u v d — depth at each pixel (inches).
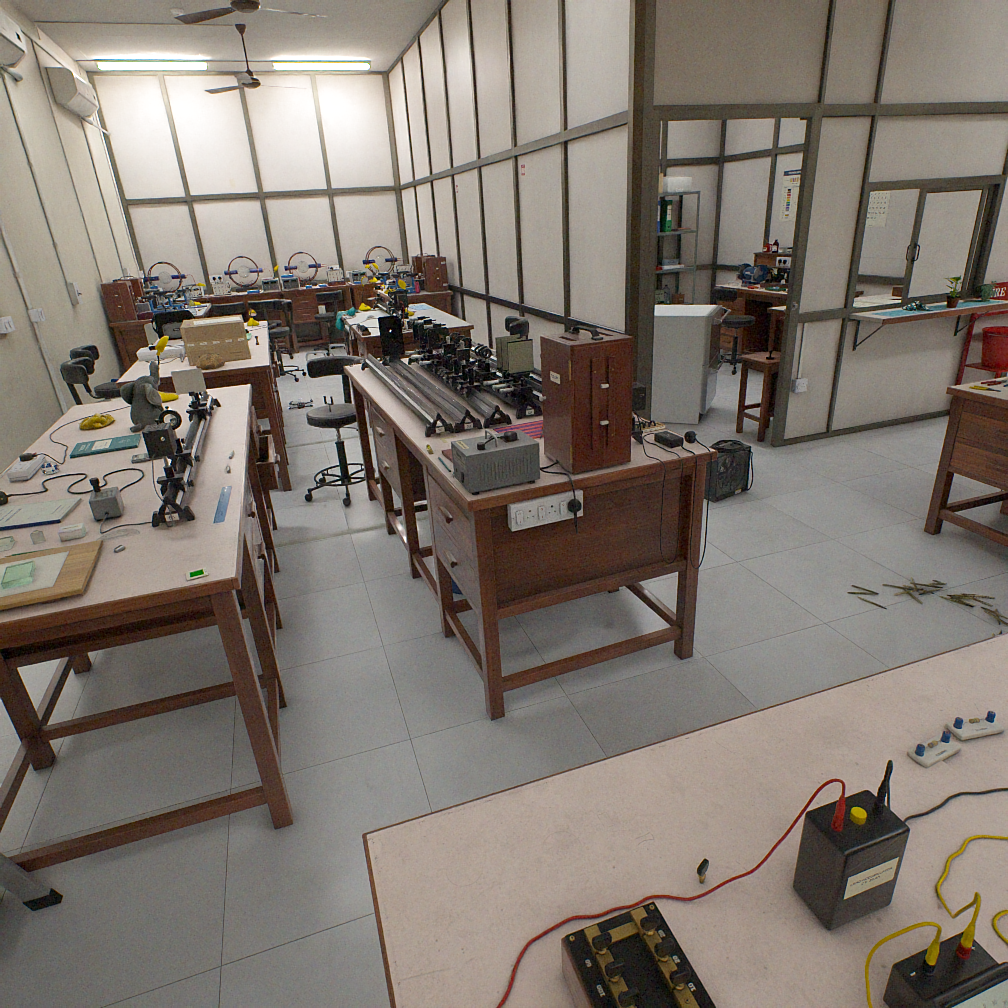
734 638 108.77
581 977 29.75
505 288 246.14
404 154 363.66
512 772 85.36
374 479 170.03
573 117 171.80
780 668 101.16
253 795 77.03
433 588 117.91
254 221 370.97
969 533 137.00
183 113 342.81
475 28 226.78
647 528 94.01
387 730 93.75
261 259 379.06
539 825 40.39
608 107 154.69
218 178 358.10
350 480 177.15
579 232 180.49
